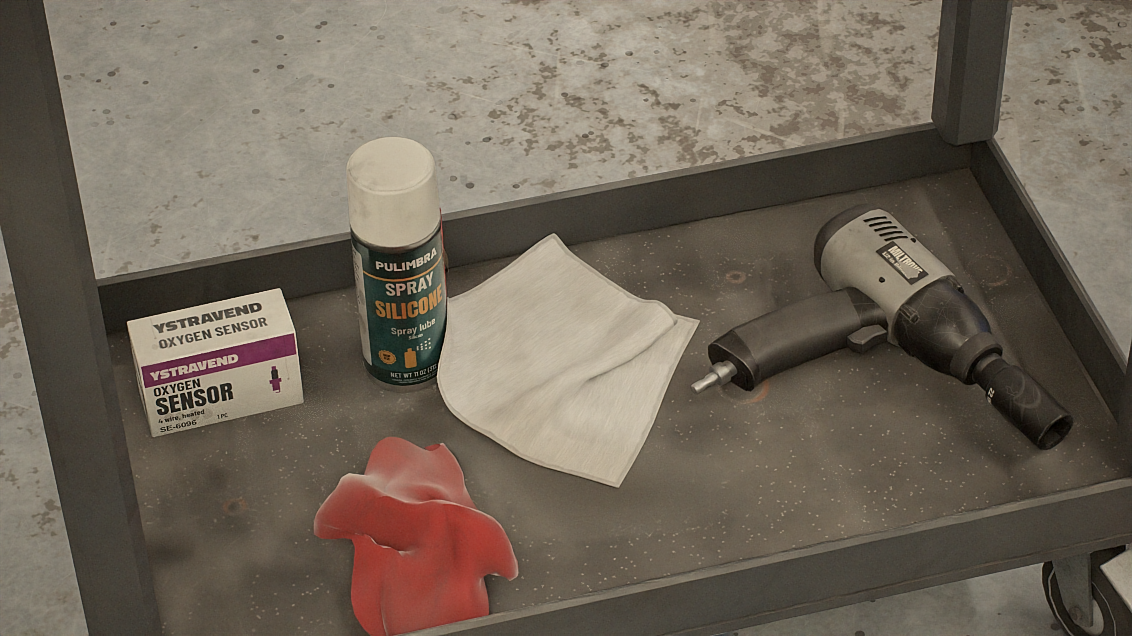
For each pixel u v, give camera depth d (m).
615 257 2.141
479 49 2.568
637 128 2.479
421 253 1.949
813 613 2.058
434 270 1.971
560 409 2.011
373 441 2.000
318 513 1.912
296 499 1.959
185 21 2.607
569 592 1.891
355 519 1.887
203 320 1.988
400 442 1.983
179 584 1.903
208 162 2.455
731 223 2.168
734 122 2.482
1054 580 2.007
